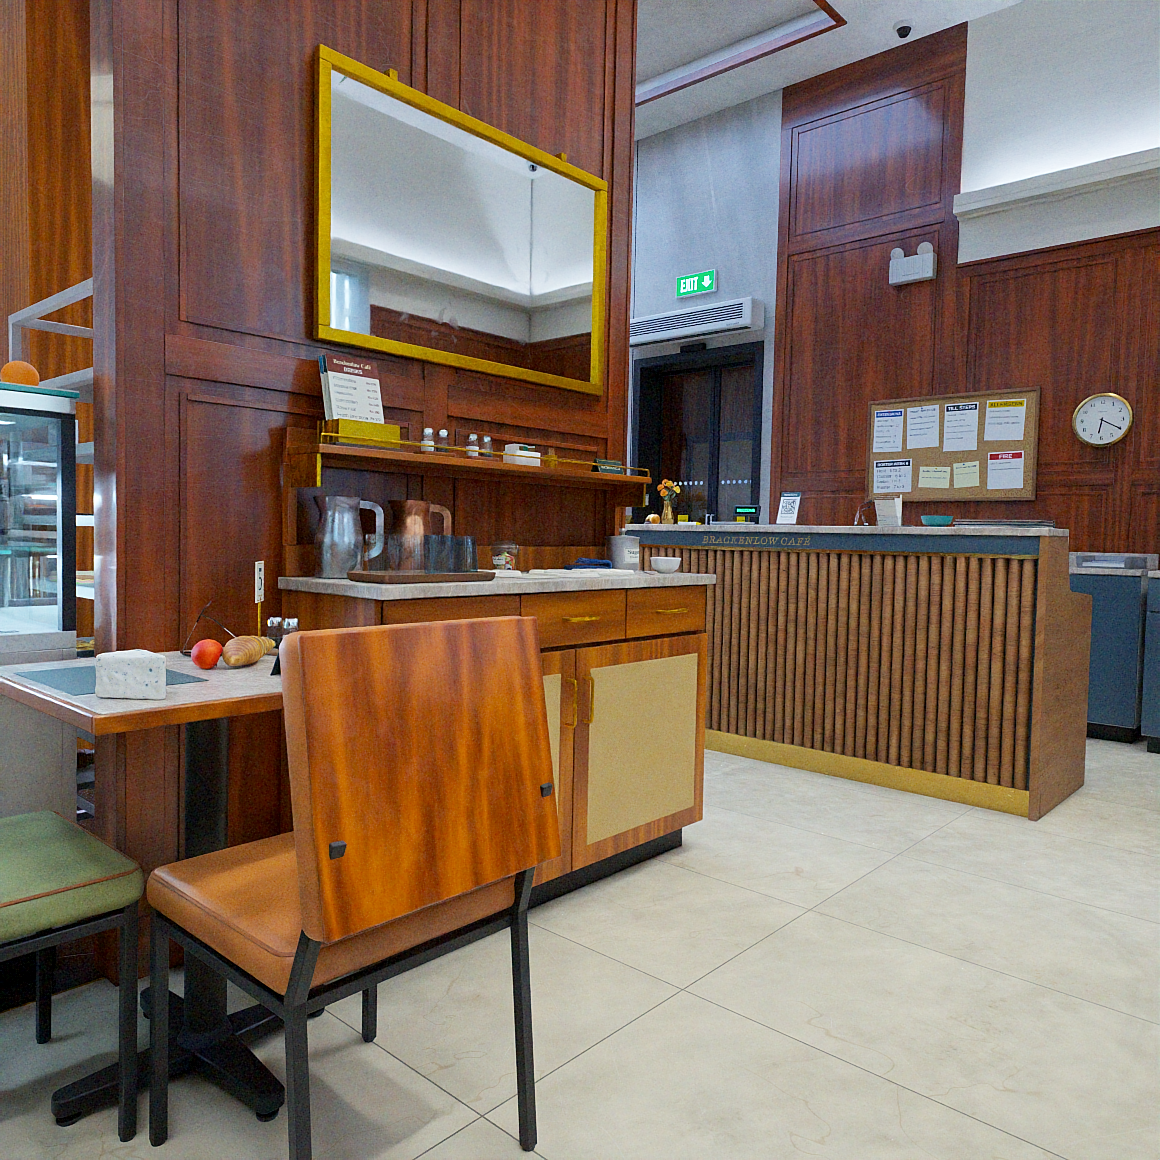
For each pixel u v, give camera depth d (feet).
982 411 17.765
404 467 8.018
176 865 4.814
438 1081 5.427
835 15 17.710
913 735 11.764
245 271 6.985
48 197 11.900
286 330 7.263
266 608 7.241
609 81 10.056
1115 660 15.045
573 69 9.616
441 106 8.165
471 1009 6.247
